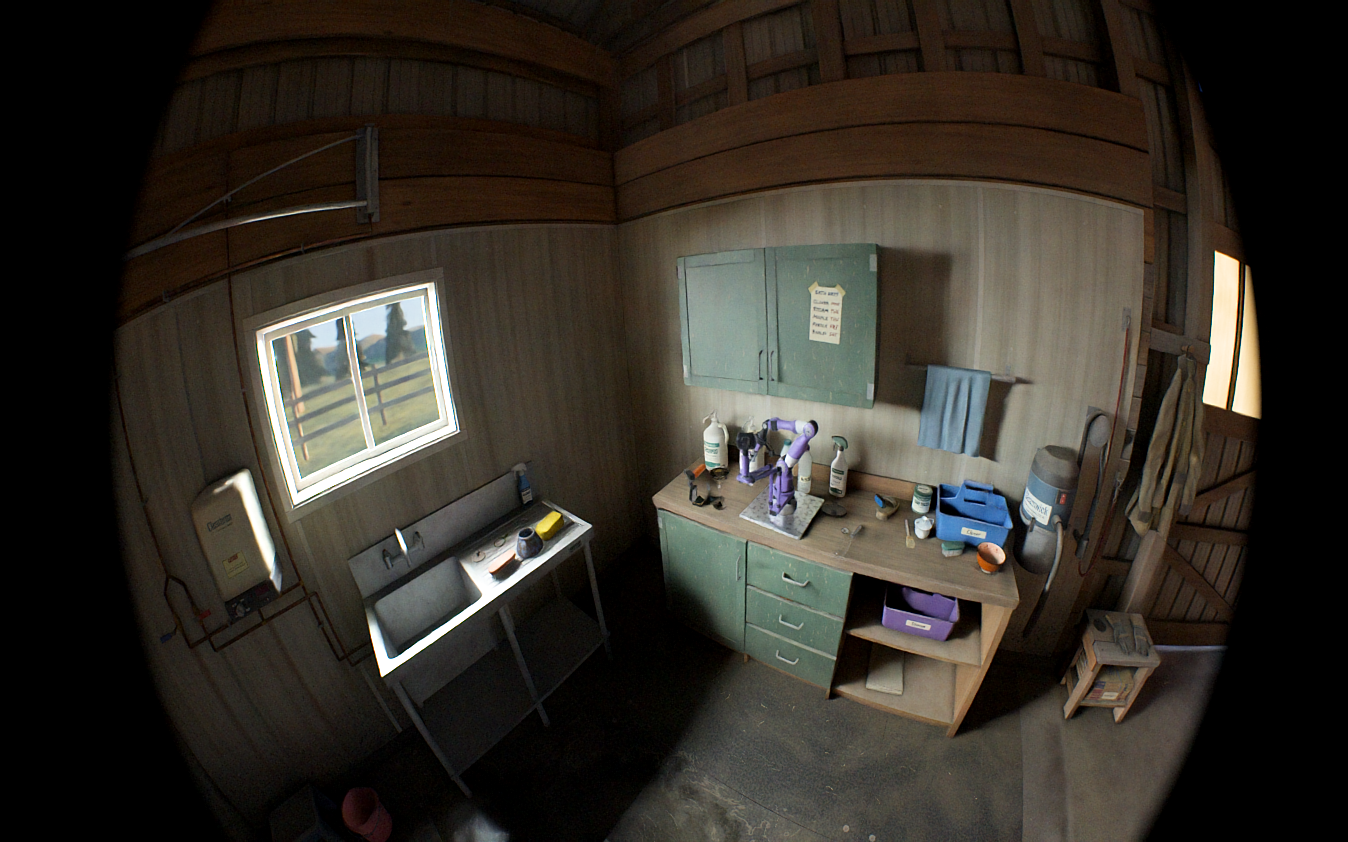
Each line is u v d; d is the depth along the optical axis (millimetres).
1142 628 715
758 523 1763
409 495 1504
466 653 1300
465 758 1241
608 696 1877
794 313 1633
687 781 1409
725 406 2376
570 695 1872
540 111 2098
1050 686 1169
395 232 1318
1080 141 771
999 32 936
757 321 1753
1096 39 558
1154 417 821
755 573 1780
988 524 1224
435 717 1401
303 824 542
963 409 1404
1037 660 1305
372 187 1156
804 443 1663
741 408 2305
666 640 2253
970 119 1117
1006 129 1017
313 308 1011
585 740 1614
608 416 2713
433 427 1715
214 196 486
